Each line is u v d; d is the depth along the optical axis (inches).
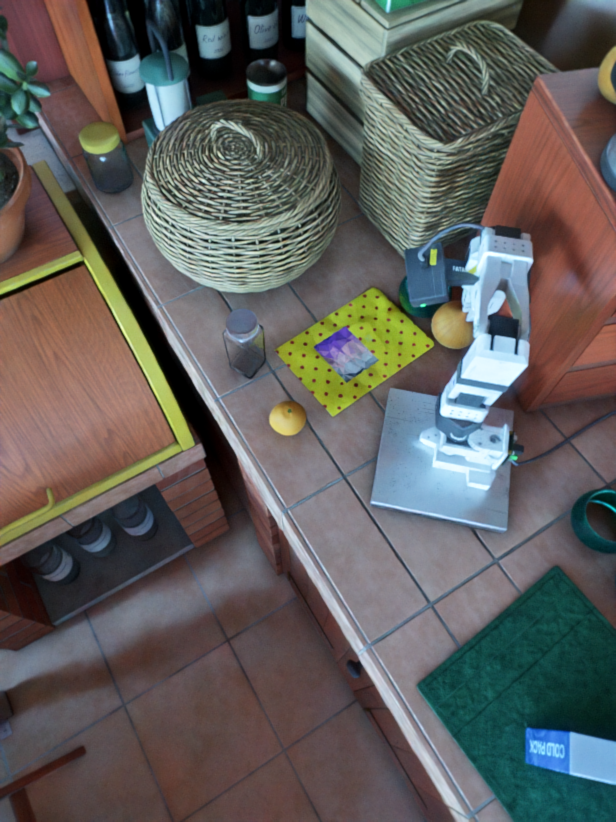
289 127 34.27
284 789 59.14
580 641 27.90
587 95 26.06
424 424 32.50
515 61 34.16
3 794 53.68
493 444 28.78
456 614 28.57
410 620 28.44
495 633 28.03
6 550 43.14
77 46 39.85
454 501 30.48
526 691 26.87
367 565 29.62
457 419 29.31
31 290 38.16
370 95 32.24
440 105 31.16
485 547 30.14
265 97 41.67
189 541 68.98
